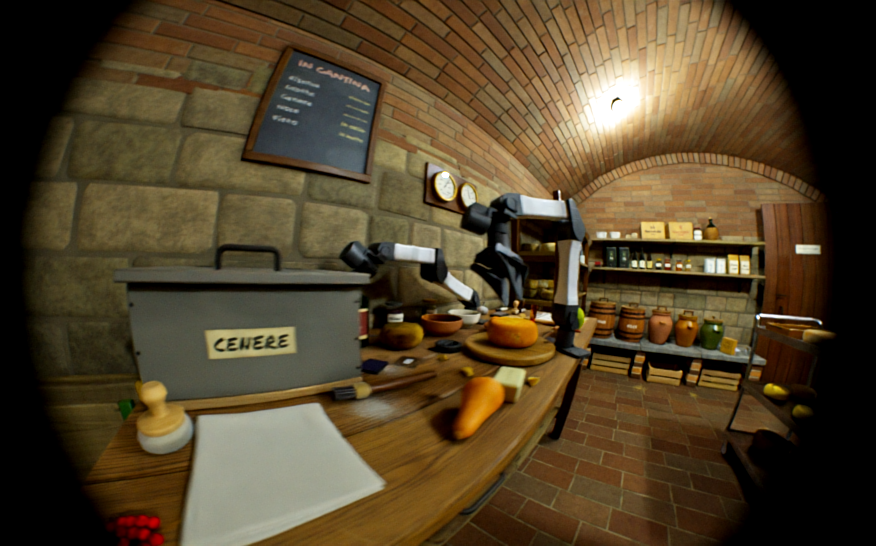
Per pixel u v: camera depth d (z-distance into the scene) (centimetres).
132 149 22.6
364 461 20.3
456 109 114.0
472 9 56.6
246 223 52.3
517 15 58.9
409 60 78.1
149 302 15.5
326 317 35.9
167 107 26.5
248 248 26.7
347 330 38.7
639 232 198.6
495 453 22.3
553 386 39.3
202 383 20.4
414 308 100.5
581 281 261.2
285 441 19.9
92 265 18.8
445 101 106.7
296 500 11.9
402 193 91.8
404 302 96.0
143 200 28.1
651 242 178.2
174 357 17.7
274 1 32.5
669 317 151.4
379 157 82.8
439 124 104.8
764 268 73.1
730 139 77.0
